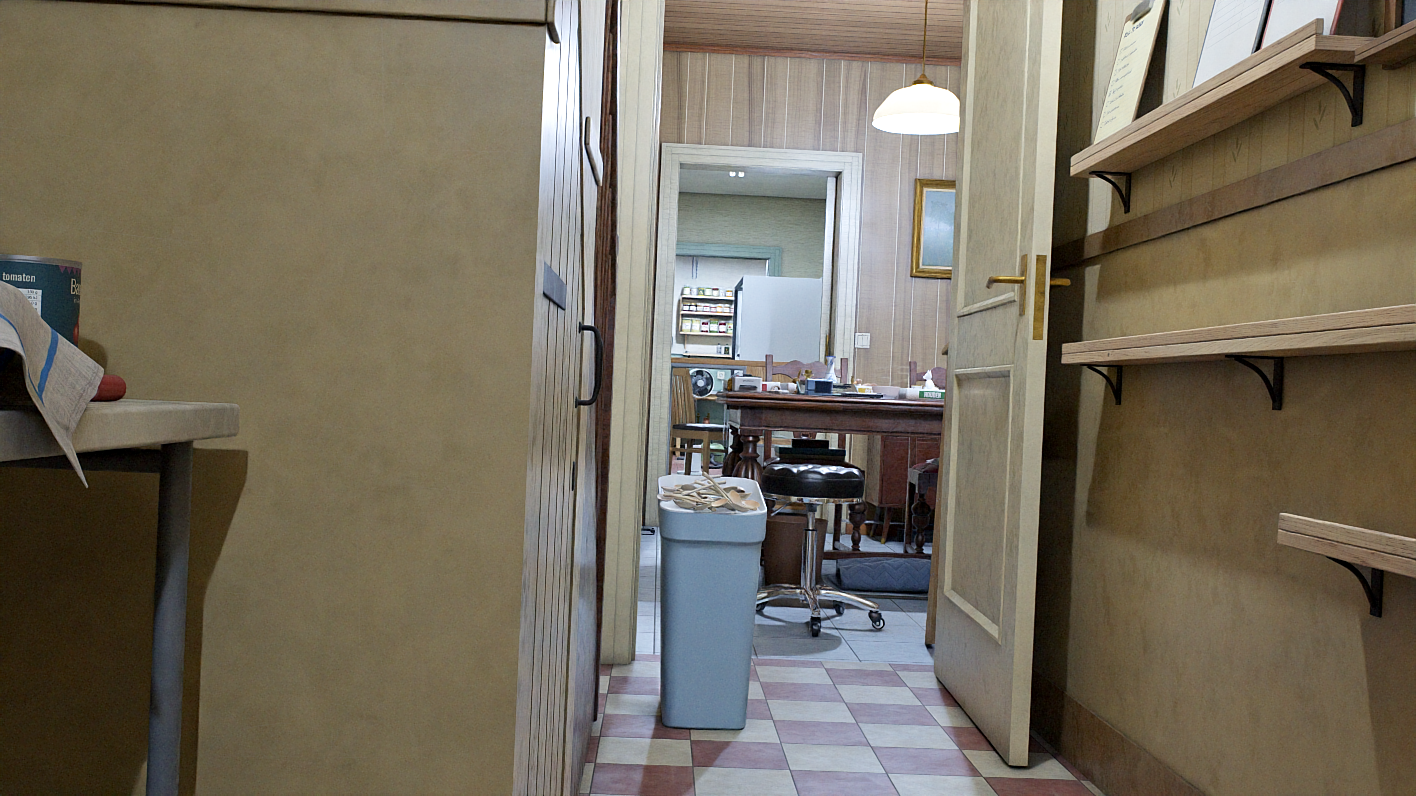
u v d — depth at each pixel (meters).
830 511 7.243
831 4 6.337
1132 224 2.551
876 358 7.259
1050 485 3.032
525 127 1.180
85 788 1.171
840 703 3.230
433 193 1.178
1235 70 1.902
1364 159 1.708
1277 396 1.928
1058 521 2.960
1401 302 1.621
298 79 1.174
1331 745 1.740
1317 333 1.630
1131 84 2.494
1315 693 1.787
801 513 8.197
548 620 1.561
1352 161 1.738
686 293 15.167
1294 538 1.665
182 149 1.171
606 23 2.329
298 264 1.174
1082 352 2.542
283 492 1.175
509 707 1.182
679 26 6.838
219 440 1.173
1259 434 1.989
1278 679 1.894
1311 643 1.804
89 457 1.057
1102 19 2.810
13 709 1.168
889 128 5.599
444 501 1.180
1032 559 2.709
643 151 3.567
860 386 5.576
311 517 1.176
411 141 1.177
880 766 2.691
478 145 1.179
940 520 3.925
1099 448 2.707
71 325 1.026
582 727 2.439
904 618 4.535
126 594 1.171
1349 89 1.769
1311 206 1.859
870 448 7.139
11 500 1.167
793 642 4.002
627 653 3.573
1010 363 2.857
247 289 1.173
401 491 1.178
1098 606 2.670
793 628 4.243
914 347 7.266
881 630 4.279
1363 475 1.691
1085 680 2.729
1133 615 2.474
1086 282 2.838
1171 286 2.360
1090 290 2.809
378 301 1.177
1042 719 2.987
